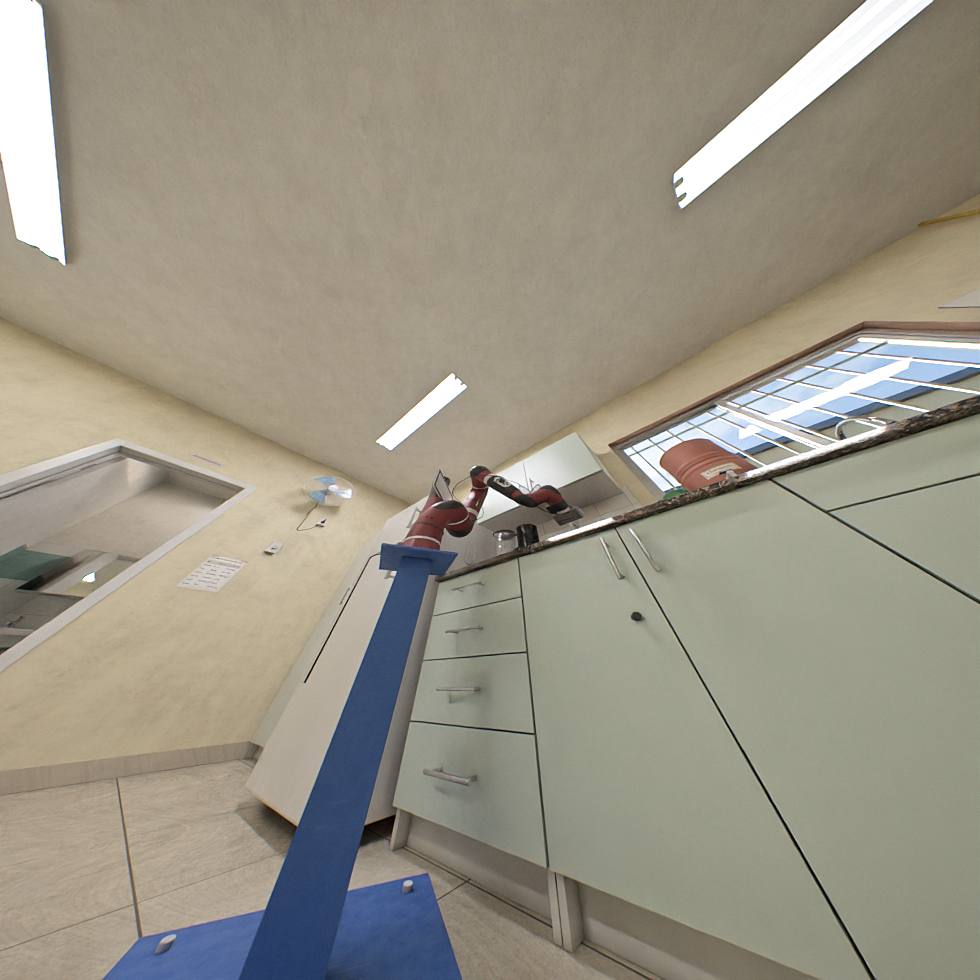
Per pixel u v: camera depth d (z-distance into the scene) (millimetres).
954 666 325
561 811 456
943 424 484
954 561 375
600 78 1061
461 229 1409
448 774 581
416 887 475
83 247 1447
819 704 366
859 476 506
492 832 495
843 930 270
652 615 569
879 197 1335
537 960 360
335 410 2332
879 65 1046
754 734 384
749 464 910
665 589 587
